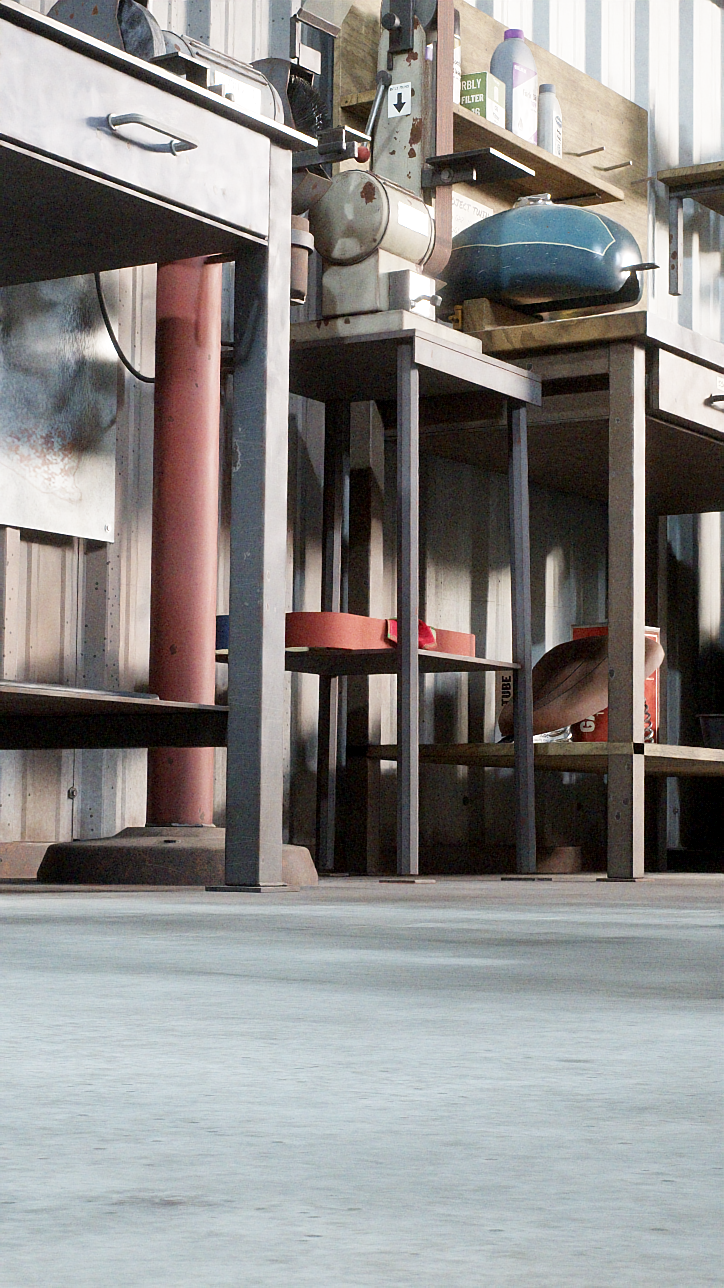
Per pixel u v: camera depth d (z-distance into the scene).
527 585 3.675
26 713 2.846
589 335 3.741
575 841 4.795
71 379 3.437
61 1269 0.354
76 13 3.100
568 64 4.763
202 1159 0.475
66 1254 0.366
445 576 4.394
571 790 4.783
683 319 5.292
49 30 2.416
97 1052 0.704
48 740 2.896
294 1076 0.640
